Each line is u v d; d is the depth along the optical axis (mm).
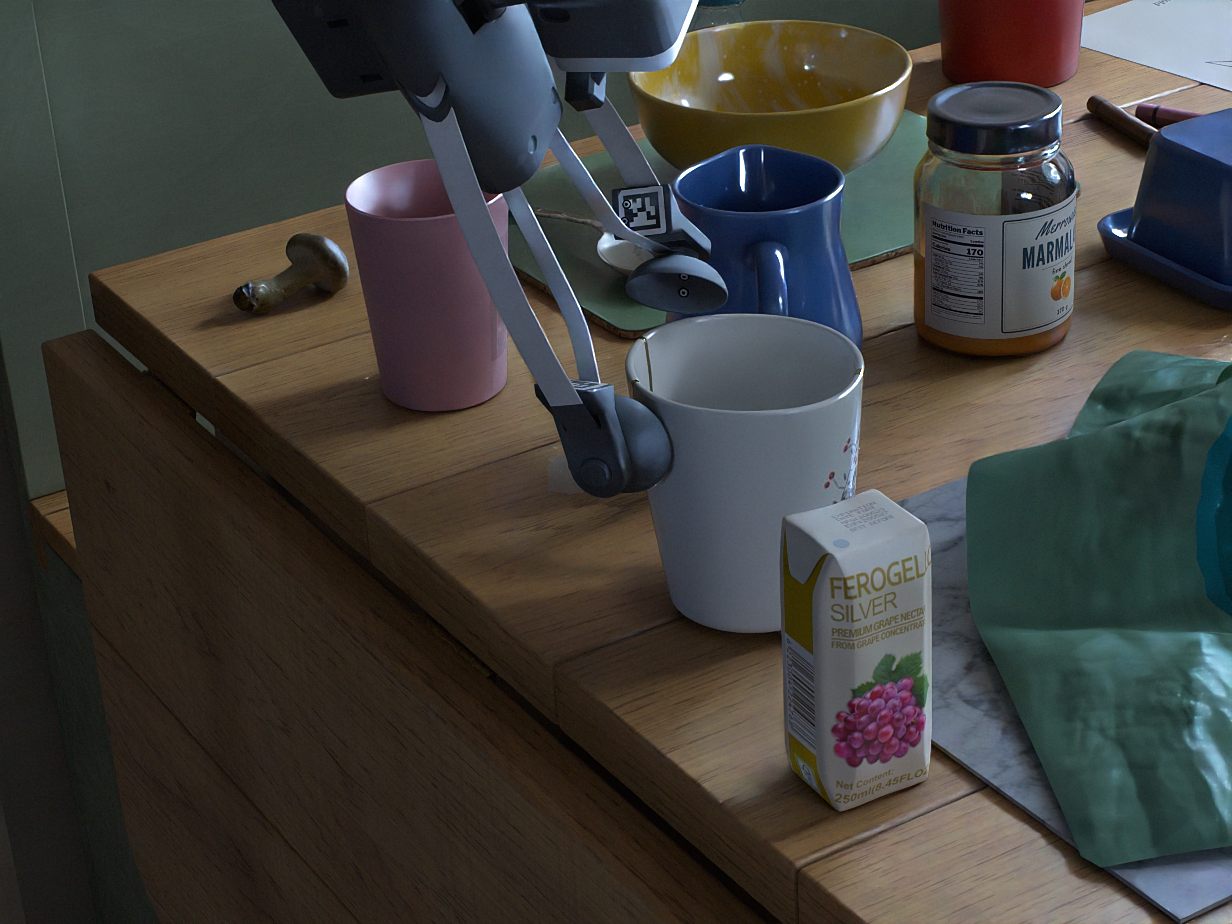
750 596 984
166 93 1710
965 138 1164
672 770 930
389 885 1134
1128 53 1570
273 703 1201
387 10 846
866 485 1106
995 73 1519
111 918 1902
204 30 1708
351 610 1100
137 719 1414
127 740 1444
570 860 953
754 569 977
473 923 1059
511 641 1021
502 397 1203
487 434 1170
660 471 962
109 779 1789
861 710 876
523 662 1017
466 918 1064
